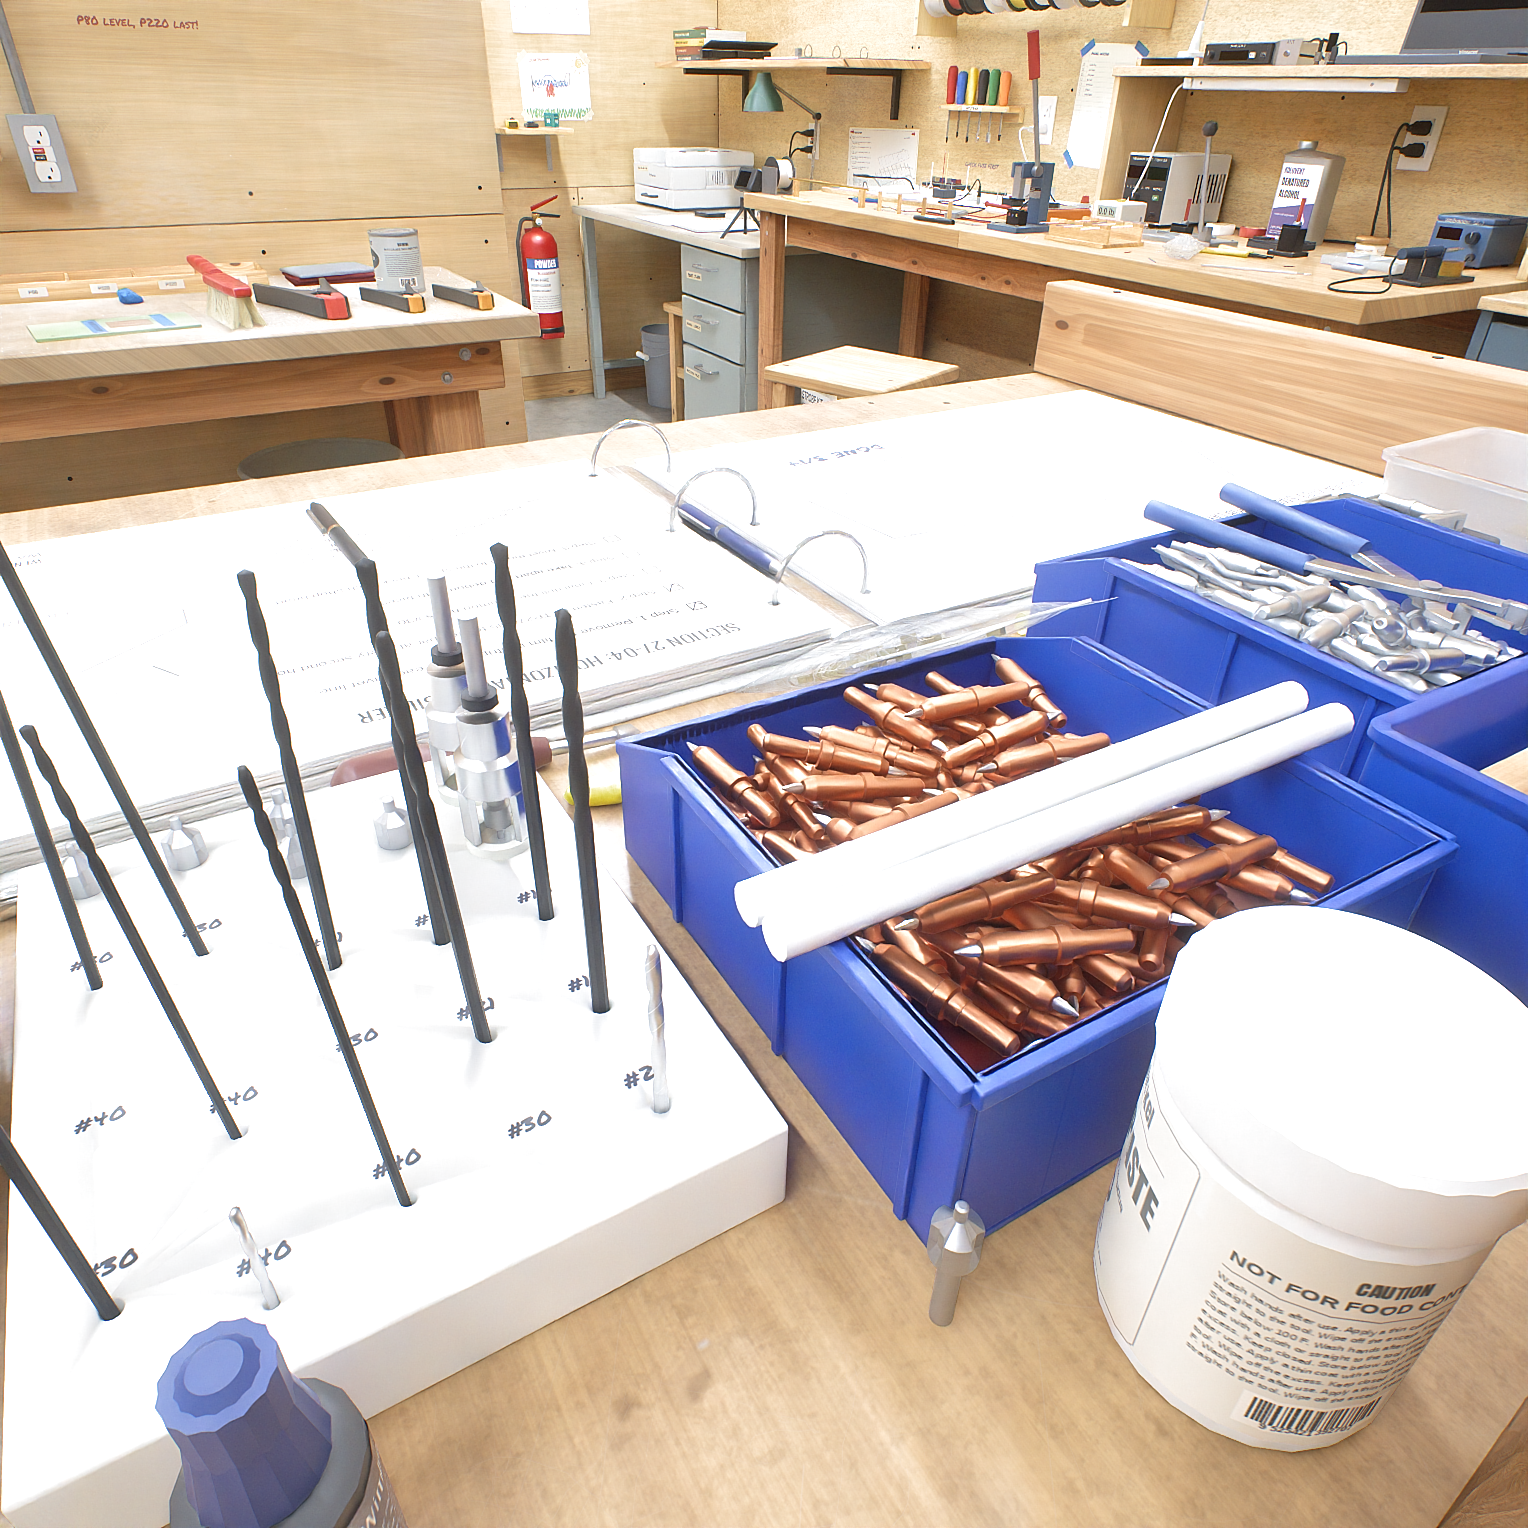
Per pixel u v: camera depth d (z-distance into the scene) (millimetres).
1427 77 1867
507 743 338
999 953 277
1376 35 2136
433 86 2009
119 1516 208
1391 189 2188
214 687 477
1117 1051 259
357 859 352
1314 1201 186
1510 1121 185
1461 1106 188
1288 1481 227
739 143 4250
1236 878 321
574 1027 291
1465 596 492
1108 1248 249
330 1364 218
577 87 4011
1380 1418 238
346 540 606
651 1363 246
